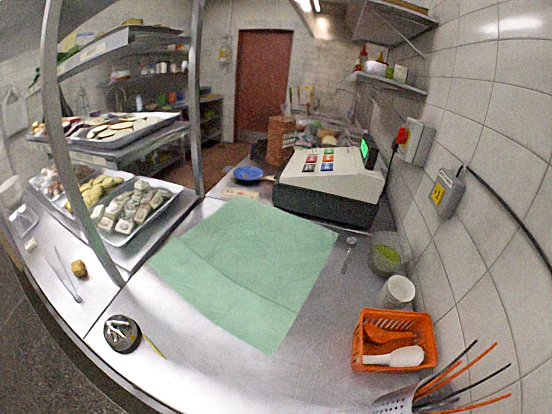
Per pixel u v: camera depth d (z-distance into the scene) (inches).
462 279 11.11
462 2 8.74
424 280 16.56
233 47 110.33
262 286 18.26
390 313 13.64
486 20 6.60
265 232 24.35
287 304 16.92
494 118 9.21
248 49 112.93
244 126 143.06
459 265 11.99
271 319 15.34
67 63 12.01
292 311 16.01
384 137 41.56
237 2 92.11
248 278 18.83
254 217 26.43
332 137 51.70
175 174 103.09
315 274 19.91
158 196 24.63
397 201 28.97
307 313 16.35
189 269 18.43
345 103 114.14
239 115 139.49
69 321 10.62
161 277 17.41
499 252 7.98
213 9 96.68
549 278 3.35
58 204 21.20
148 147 17.11
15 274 32.31
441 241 15.50
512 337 4.45
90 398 19.01
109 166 14.27
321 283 19.10
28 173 37.74
